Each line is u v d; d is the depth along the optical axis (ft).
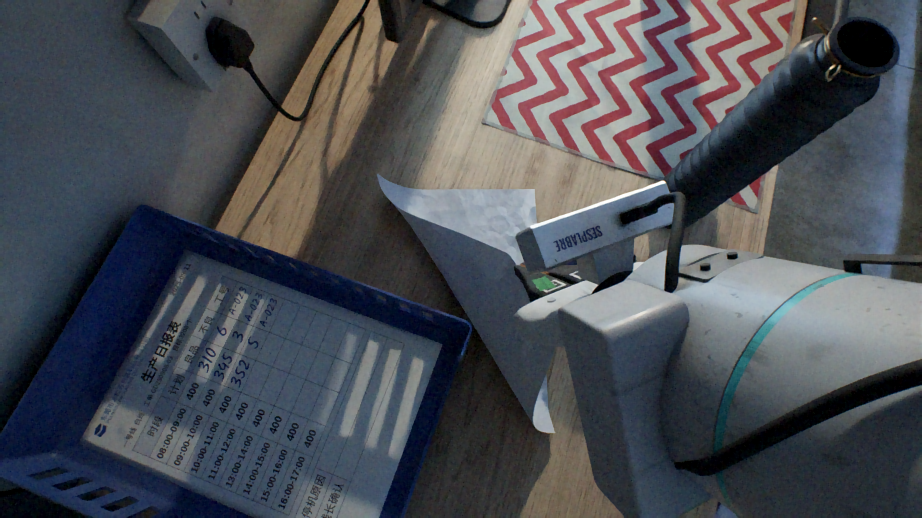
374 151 1.934
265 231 1.830
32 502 1.471
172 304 1.522
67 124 1.191
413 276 1.783
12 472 1.221
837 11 1.963
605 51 2.086
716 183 1.483
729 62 2.076
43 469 1.291
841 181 4.633
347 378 1.461
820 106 1.076
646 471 0.557
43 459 1.343
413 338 1.498
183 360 1.470
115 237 1.455
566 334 0.602
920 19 5.221
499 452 1.605
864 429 0.346
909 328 0.368
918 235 4.473
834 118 1.090
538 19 2.134
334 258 1.801
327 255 1.804
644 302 0.545
